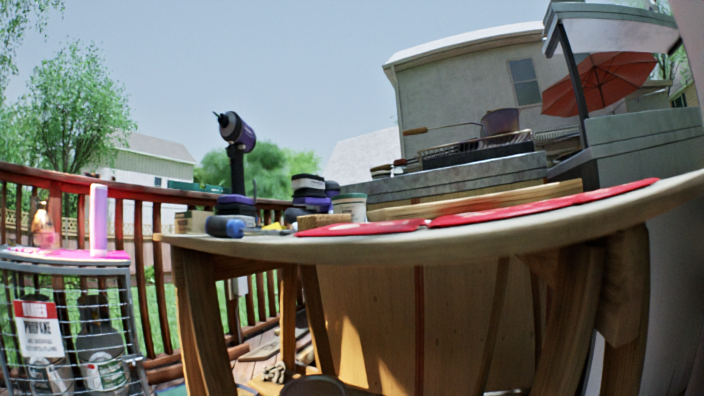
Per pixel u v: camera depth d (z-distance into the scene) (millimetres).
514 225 138
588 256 123
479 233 150
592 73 2676
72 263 375
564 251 177
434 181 848
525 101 6151
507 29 7180
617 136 311
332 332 1013
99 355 428
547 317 577
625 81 2104
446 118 7568
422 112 8011
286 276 895
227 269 588
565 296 158
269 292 2043
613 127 319
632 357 69
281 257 240
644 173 246
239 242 280
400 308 871
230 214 471
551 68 5608
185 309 496
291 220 658
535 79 5938
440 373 759
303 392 443
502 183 719
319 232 292
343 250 204
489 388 651
